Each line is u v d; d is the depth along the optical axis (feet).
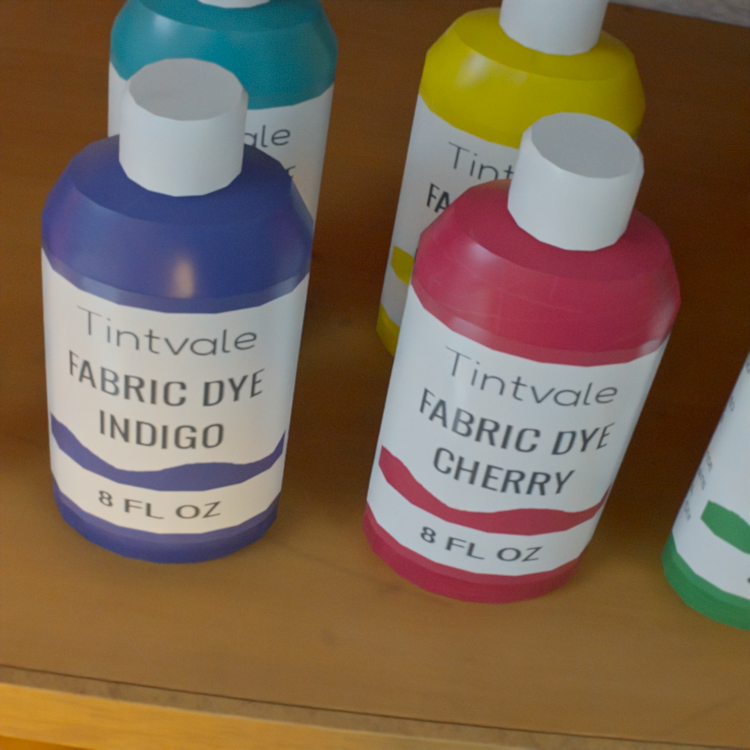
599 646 1.195
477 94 1.168
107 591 1.168
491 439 1.060
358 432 1.340
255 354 1.034
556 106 1.159
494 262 0.969
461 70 1.172
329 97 1.226
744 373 1.088
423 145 1.236
